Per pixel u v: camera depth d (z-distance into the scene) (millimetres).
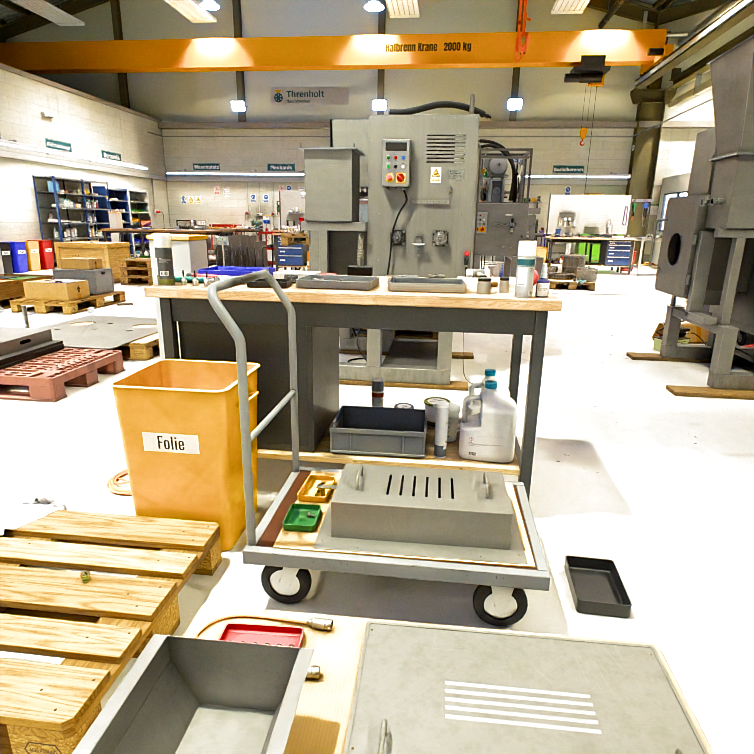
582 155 16049
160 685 1108
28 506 1961
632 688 1237
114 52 15298
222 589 1779
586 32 13816
